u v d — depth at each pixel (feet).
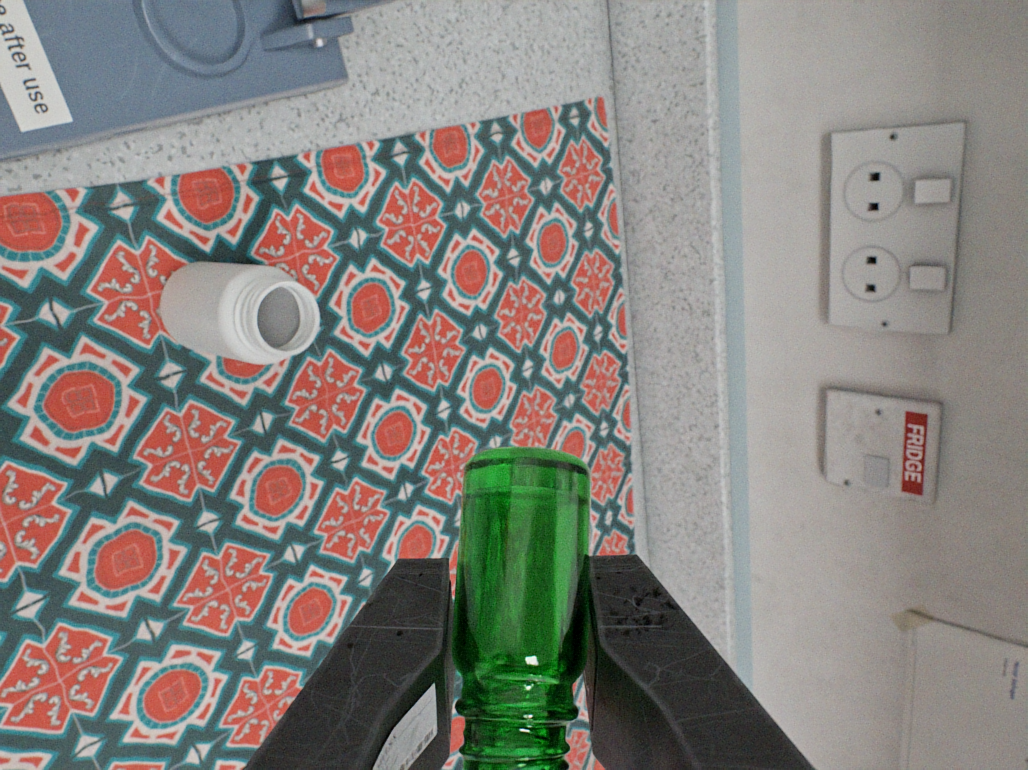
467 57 1.723
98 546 1.291
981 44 1.602
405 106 1.620
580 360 2.187
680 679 0.354
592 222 2.134
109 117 1.171
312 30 1.279
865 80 1.772
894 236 1.805
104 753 1.351
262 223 1.419
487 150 1.804
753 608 2.525
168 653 1.410
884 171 1.772
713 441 2.293
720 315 2.149
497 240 1.873
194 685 1.458
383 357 1.670
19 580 1.210
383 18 1.549
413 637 0.377
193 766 1.482
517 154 1.879
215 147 1.339
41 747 1.272
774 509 2.338
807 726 2.540
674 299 2.216
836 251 1.908
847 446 2.068
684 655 0.366
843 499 2.171
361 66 1.528
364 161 1.559
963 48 1.625
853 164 1.812
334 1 1.276
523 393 2.028
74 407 1.231
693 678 0.354
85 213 1.201
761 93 1.941
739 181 2.059
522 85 1.862
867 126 1.802
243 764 1.564
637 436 2.475
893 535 2.106
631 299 2.319
